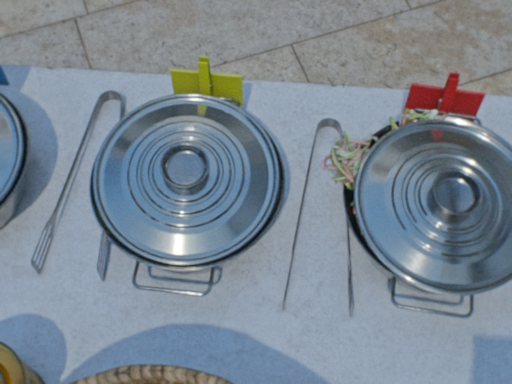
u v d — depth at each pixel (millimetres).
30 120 843
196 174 711
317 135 831
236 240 705
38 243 741
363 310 741
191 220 702
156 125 741
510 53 1911
